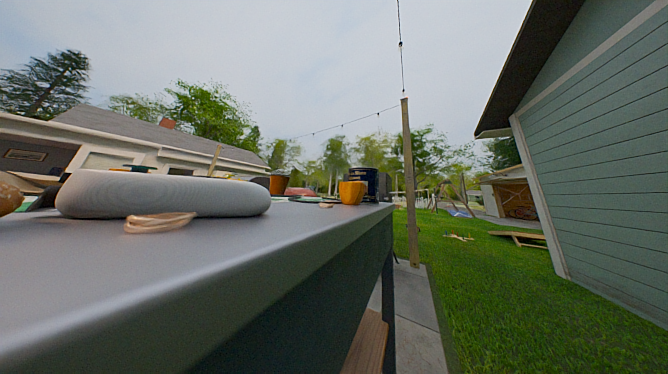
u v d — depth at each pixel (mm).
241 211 99
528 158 1696
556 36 1274
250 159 10616
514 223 4888
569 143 1264
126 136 5534
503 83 1650
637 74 875
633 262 938
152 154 4310
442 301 962
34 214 79
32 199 128
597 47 1045
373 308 877
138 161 3937
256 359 54
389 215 397
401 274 1278
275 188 578
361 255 167
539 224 4998
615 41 955
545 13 1184
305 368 76
